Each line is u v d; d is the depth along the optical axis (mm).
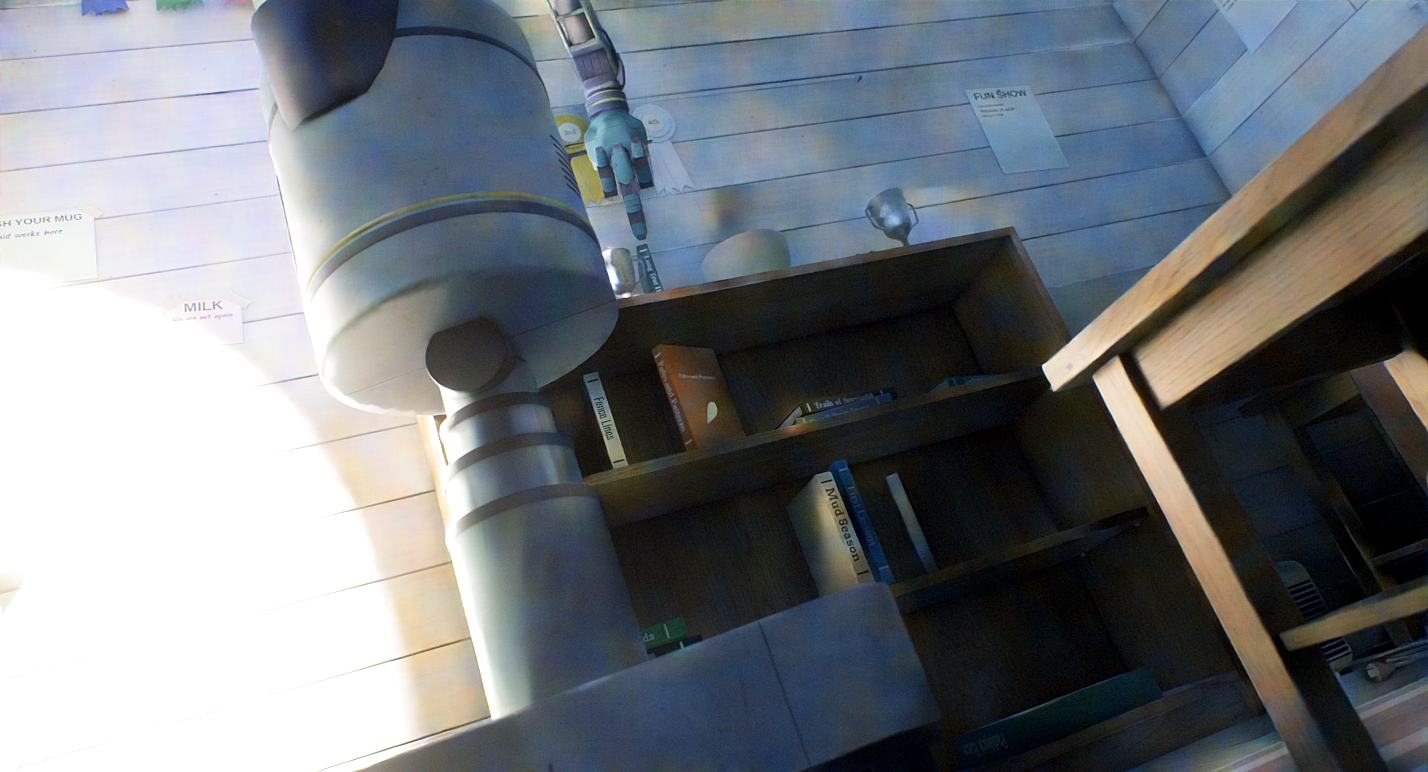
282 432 1925
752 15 2691
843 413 1858
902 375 2250
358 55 1167
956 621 2022
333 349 1124
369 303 1082
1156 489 949
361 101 1161
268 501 1864
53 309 1930
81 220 2017
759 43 2653
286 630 1775
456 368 1148
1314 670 860
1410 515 2451
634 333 1944
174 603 1752
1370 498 2449
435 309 1120
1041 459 2175
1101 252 2602
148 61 2213
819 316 2168
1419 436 1491
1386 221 716
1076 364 979
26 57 2152
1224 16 2713
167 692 1692
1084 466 2053
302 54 1165
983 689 1972
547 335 1262
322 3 1164
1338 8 2428
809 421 1895
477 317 1166
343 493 1901
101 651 1695
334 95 1160
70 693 1660
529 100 1257
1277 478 2411
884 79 2699
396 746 1738
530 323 1220
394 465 1946
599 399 1824
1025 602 2074
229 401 1928
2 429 1815
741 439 1787
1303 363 1039
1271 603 879
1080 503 2087
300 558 1832
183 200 2089
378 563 1858
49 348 1896
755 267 2025
